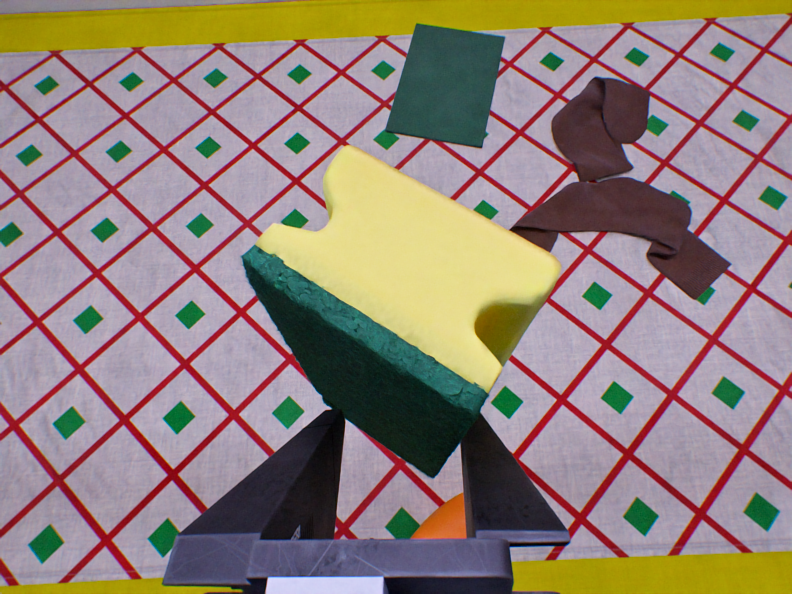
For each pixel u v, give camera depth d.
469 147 0.641
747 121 0.646
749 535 0.479
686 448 0.508
